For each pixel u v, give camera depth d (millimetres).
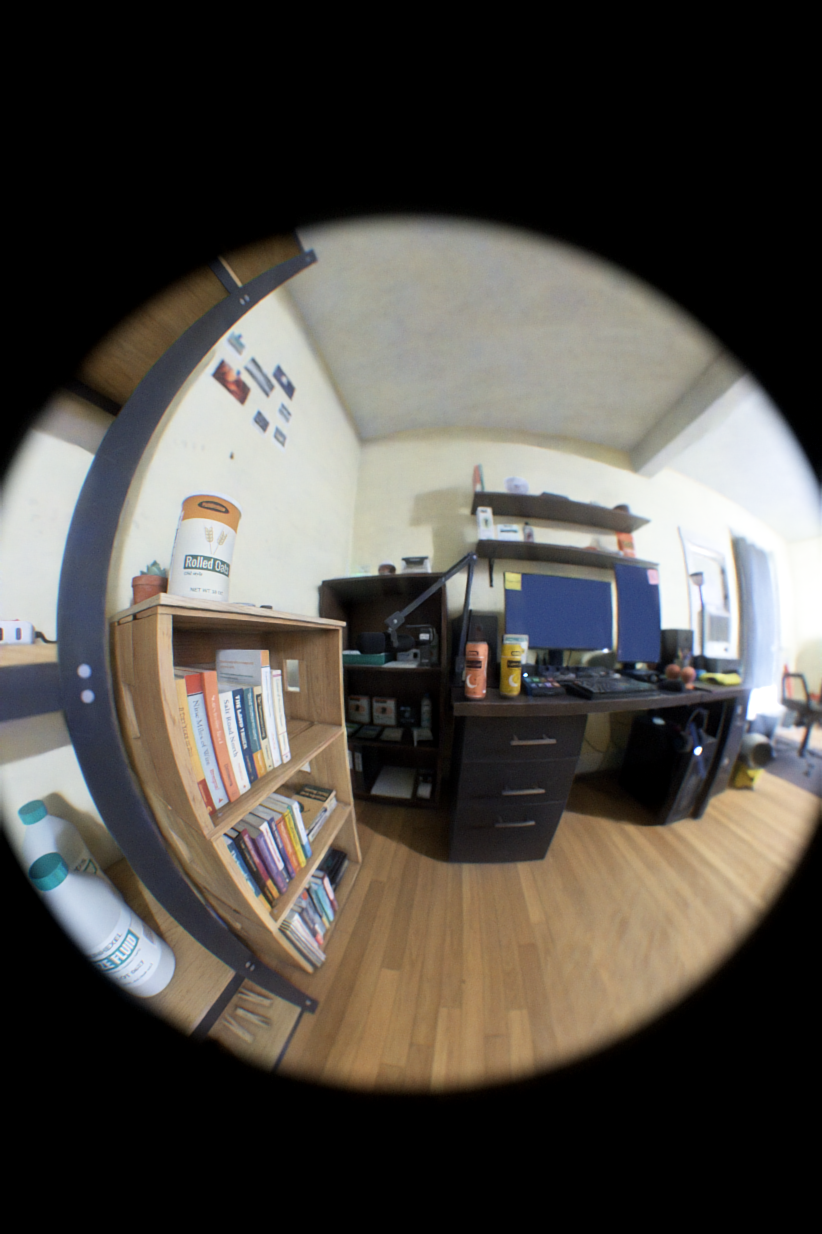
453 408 933
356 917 404
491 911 411
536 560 1101
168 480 244
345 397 828
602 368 366
